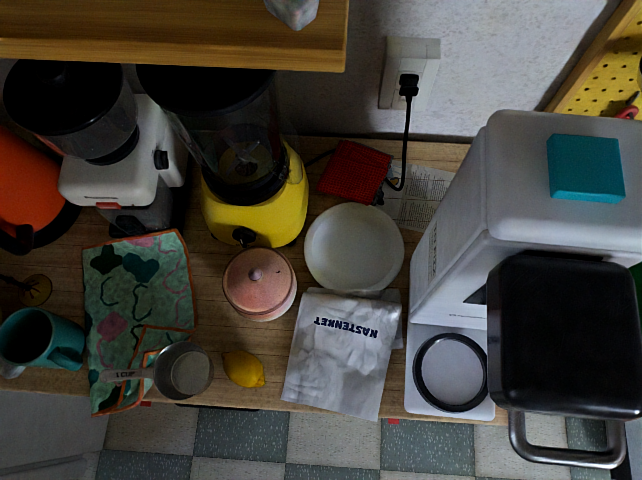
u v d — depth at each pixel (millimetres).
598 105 719
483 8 589
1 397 1013
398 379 707
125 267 764
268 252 684
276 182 654
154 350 668
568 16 592
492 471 1479
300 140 852
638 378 322
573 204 341
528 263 351
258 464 1493
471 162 421
